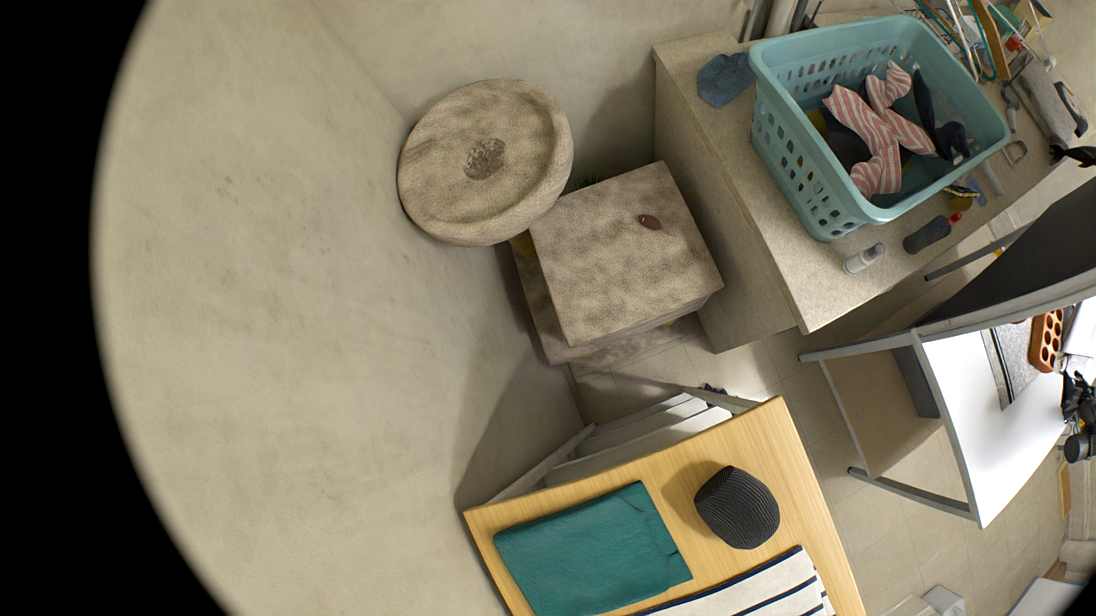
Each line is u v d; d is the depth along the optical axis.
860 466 1.299
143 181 0.104
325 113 0.402
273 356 0.221
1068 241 0.422
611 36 0.754
